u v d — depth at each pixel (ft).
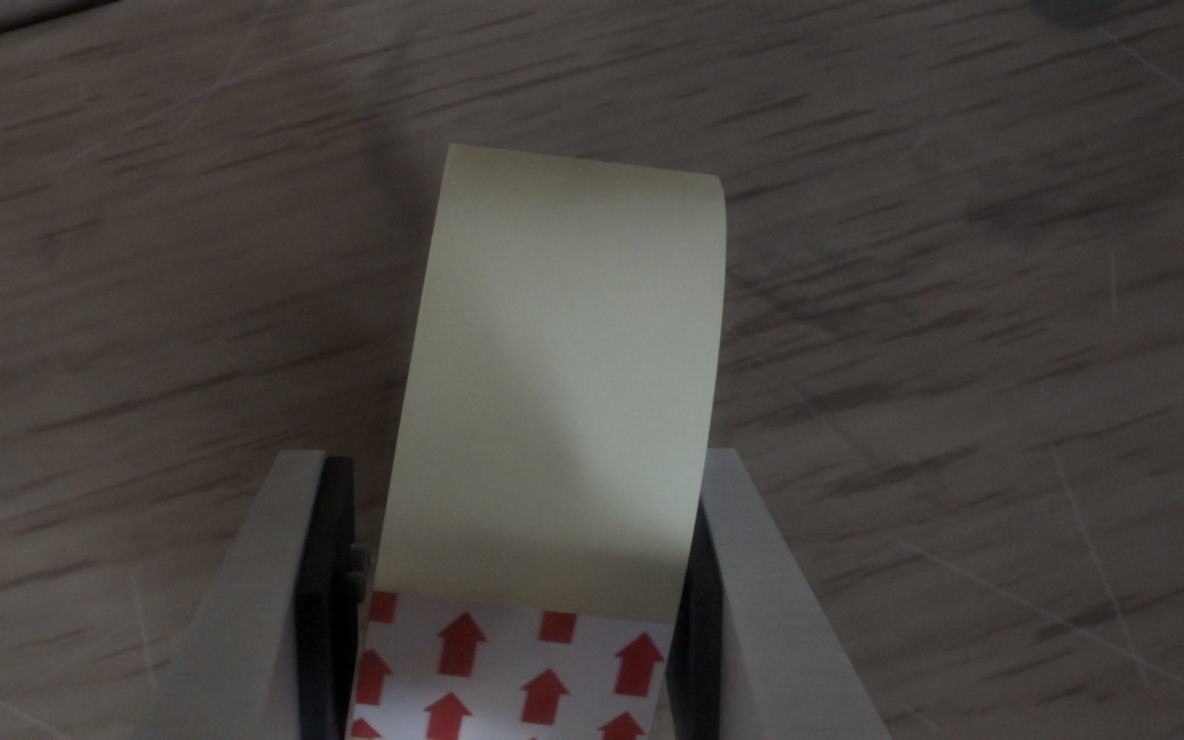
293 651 0.550
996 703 0.725
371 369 0.758
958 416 0.772
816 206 0.805
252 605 0.538
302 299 0.767
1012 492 0.760
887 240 0.802
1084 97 0.840
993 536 0.752
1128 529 0.758
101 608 0.709
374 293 0.771
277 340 0.759
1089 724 0.724
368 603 0.719
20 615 0.705
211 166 0.788
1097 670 0.733
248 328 0.760
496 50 0.823
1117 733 0.724
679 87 0.823
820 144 0.818
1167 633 0.742
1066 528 0.756
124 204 0.777
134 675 0.700
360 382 0.755
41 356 0.748
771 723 0.475
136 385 0.746
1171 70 0.850
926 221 0.807
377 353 0.761
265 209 0.782
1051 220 0.813
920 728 0.718
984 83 0.838
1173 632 0.742
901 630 0.733
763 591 0.548
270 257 0.774
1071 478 0.765
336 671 0.583
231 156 0.791
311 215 0.783
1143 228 0.815
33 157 0.783
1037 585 0.745
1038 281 0.800
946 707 0.722
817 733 0.470
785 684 0.494
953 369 0.780
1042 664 0.732
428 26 0.825
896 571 0.743
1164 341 0.794
